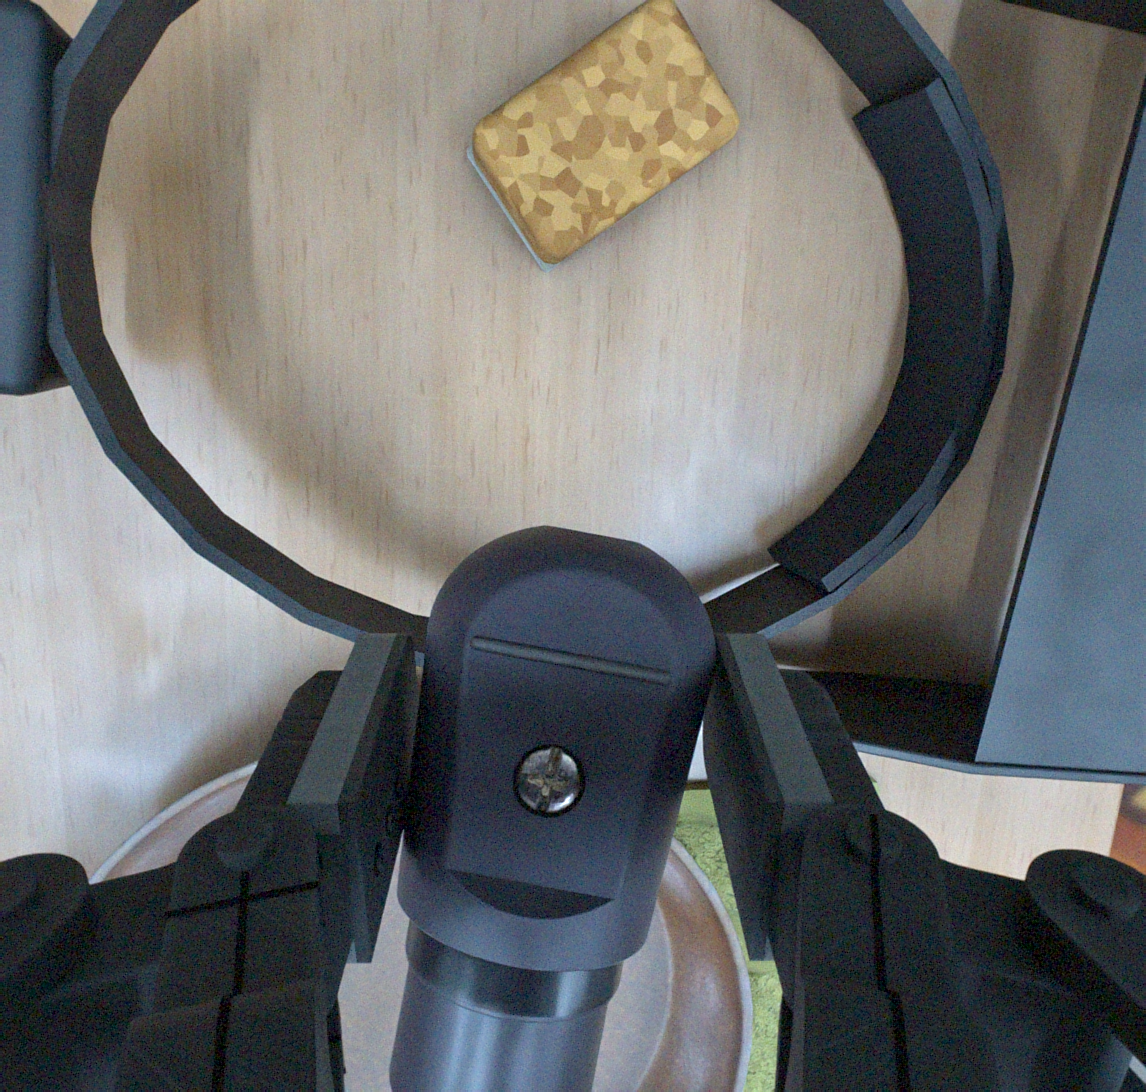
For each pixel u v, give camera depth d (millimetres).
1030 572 181
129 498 211
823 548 211
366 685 107
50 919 73
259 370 207
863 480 221
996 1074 55
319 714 108
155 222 198
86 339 165
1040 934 75
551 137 178
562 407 217
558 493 222
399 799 112
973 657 246
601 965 104
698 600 113
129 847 197
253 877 77
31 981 70
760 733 98
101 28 144
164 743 225
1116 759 196
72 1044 74
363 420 213
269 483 214
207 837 81
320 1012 64
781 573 223
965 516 236
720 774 114
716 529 229
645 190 183
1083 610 186
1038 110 214
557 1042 106
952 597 241
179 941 71
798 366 222
